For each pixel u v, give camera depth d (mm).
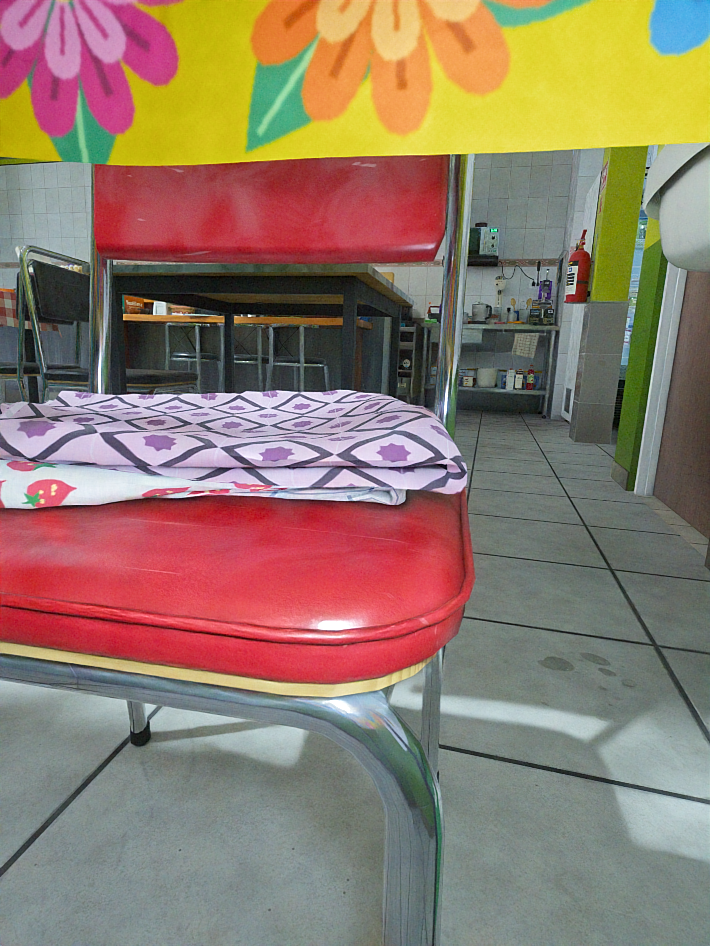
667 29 187
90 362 561
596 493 2254
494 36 201
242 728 761
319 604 170
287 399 459
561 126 202
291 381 4160
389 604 175
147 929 492
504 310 5744
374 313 1997
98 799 632
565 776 695
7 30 250
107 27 242
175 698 194
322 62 217
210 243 511
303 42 217
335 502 267
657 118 193
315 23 214
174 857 563
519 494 2186
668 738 774
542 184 5430
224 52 229
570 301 3645
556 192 5413
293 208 495
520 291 5669
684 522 1867
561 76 198
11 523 220
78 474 237
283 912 512
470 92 207
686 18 185
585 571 1392
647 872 567
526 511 1938
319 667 167
